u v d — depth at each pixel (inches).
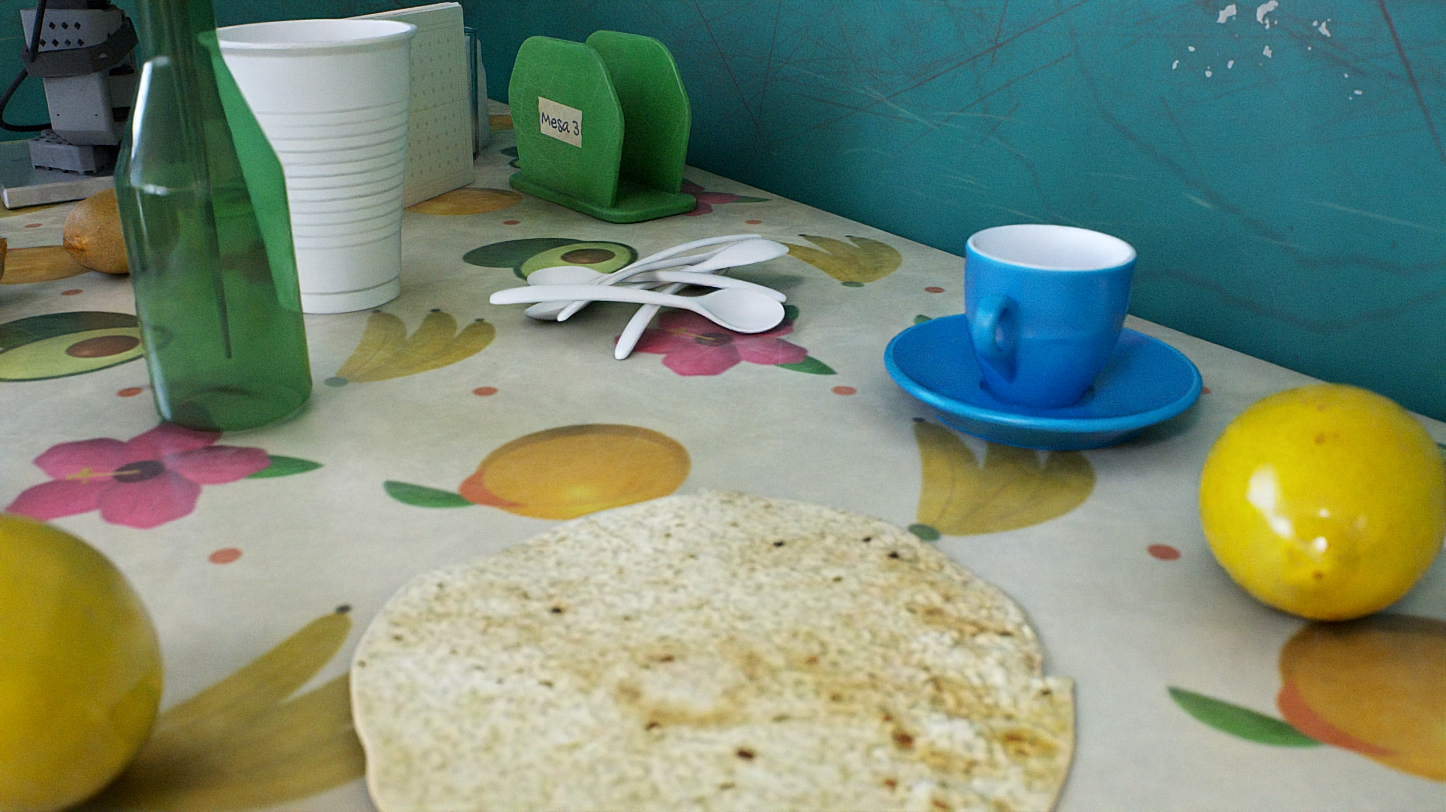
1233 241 21.48
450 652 12.41
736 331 21.88
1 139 39.72
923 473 16.72
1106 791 10.90
